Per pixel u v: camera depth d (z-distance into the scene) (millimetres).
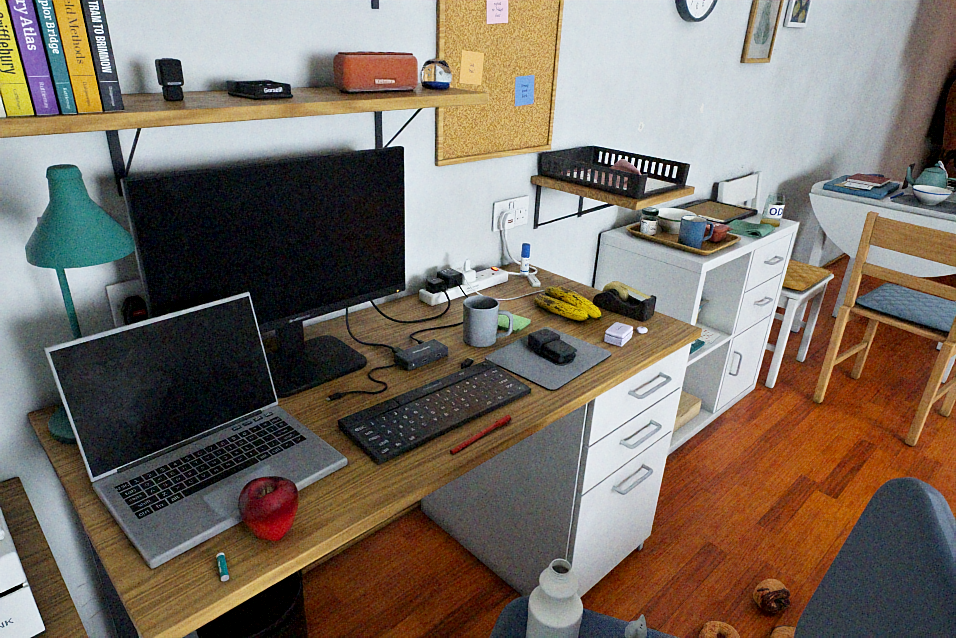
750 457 2289
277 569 824
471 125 1609
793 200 3413
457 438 1096
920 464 2290
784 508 2048
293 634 1316
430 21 1428
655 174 1848
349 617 1612
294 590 1448
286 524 848
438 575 1745
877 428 2492
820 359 3008
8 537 816
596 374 1318
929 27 4066
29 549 988
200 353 1035
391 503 943
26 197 1011
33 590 919
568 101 1851
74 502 919
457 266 1760
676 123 2310
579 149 1938
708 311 2373
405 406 1150
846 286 3374
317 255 1236
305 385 1213
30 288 1058
